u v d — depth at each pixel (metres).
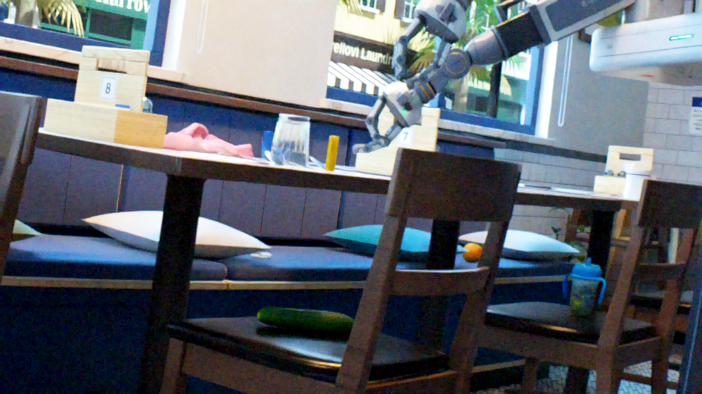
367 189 2.142
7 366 2.382
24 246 2.579
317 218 3.741
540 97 4.969
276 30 3.680
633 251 2.347
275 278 2.934
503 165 1.857
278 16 3.686
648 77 2.211
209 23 3.478
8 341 2.384
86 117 2.086
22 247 2.555
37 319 2.436
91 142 1.990
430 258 2.916
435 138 2.735
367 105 4.109
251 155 2.270
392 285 1.714
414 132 2.785
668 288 2.591
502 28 2.195
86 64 2.205
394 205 1.689
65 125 2.124
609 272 5.170
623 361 2.408
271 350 1.807
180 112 3.323
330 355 1.800
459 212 1.767
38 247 2.602
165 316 2.233
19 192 1.707
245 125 3.507
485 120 4.661
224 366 1.875
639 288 5.483
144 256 2.742
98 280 2.531
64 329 2.487
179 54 3.396
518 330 2.524
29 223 2.961
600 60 2.201
